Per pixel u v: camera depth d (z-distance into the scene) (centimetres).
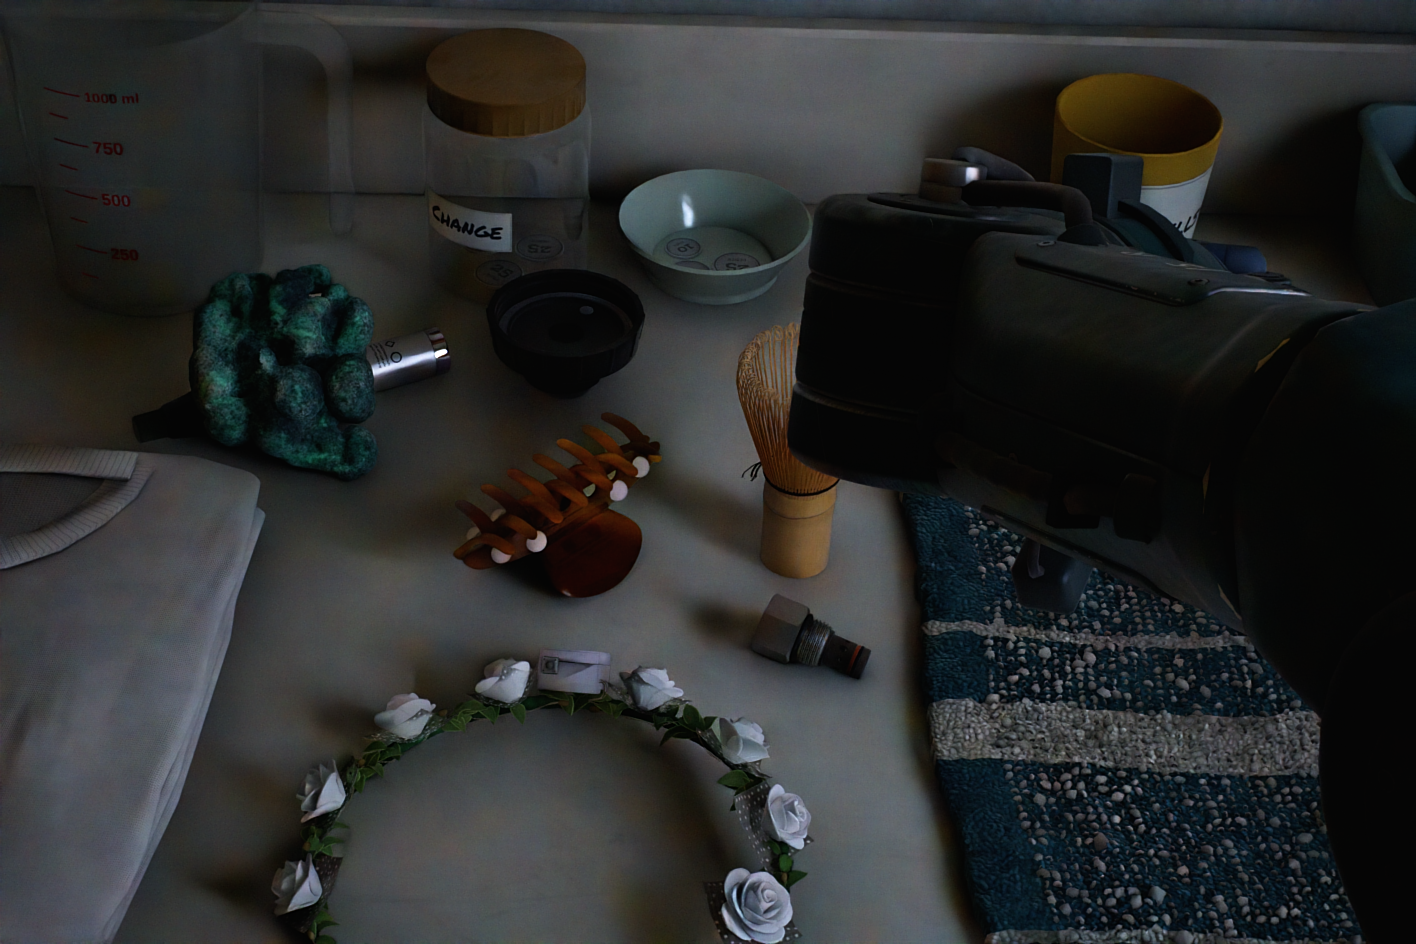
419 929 82.6
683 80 116.6
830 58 116.0
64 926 78.2
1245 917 84.1
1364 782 39.0
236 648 93.4
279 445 100.1
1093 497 44.7
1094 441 45.9
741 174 118.0
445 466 103.1
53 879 79.7
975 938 83.4
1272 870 85.8
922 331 53.7
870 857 86.2
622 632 95.2
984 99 117.7
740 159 119.5
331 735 89.9
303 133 117.9
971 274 52.0
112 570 92.1
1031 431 47.8
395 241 117.1
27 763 83.7
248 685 91.8
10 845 80.7
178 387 106.8
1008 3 116.6
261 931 82.2
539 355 102.9
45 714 85.7
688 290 113.1
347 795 85.9
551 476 102.9
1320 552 39.9
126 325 110.5
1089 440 46.1
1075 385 46.5
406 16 114.5
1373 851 39.0
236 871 84.3
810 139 118.8
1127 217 67.6
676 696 89.3
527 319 107.0
